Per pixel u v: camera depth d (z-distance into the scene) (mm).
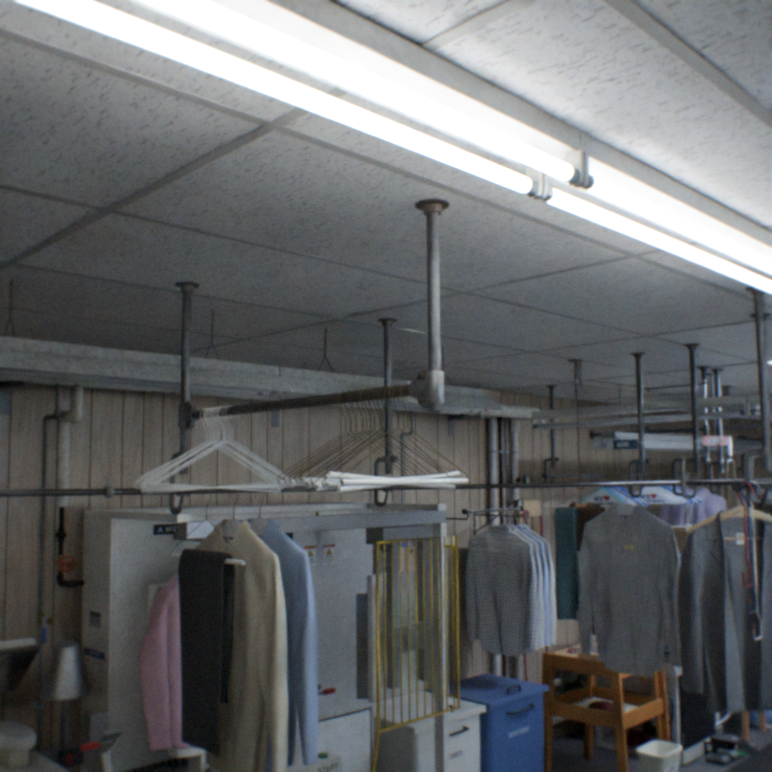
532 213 1901
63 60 1181
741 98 1310
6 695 3321
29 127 1398
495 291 2691
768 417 2584
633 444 4023
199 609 2484
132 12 1060
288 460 4431
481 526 5507
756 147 1515
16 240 2065
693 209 1729
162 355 2724
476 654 5372
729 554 3260
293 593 2545
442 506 3994
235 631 2514
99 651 3365
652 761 4642
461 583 5323
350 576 4236
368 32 1081
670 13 1069
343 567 4208
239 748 2454
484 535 5112
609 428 6738
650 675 3679
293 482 1802
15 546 3400
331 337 3532
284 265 2343
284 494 4394
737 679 3115
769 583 3215
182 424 2484
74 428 3620
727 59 1188
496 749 4619
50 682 3125
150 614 3242
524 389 5663
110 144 1481
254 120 1388
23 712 3362
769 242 2023
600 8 1060
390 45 1109
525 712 4827
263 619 2409
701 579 3179
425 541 3872
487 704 4598
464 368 4549
